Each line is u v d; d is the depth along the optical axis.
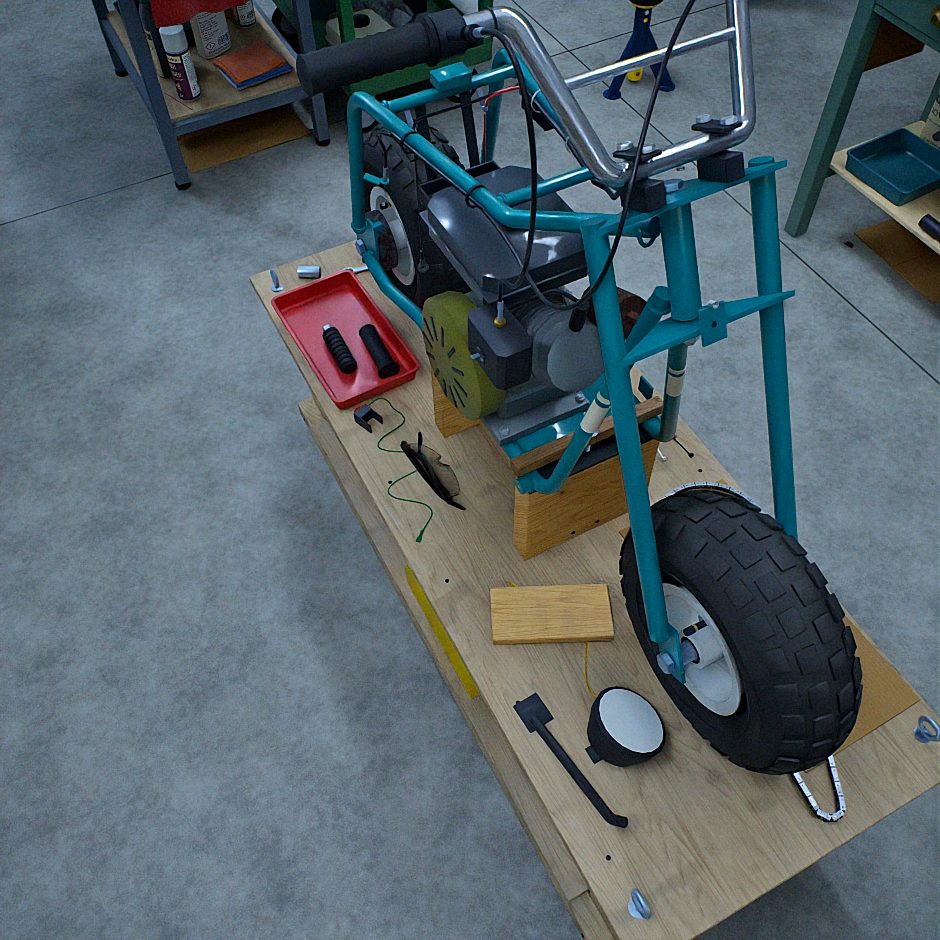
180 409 2.226
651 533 1.014
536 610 1.370
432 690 1.789
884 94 2.972
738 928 1.532
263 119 2.938
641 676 1.323
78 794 1.681
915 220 2.252
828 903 1.552
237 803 1.667
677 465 1.546
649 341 0.925
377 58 0.749
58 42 3.247
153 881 1.590
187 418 2.209
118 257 2.560
